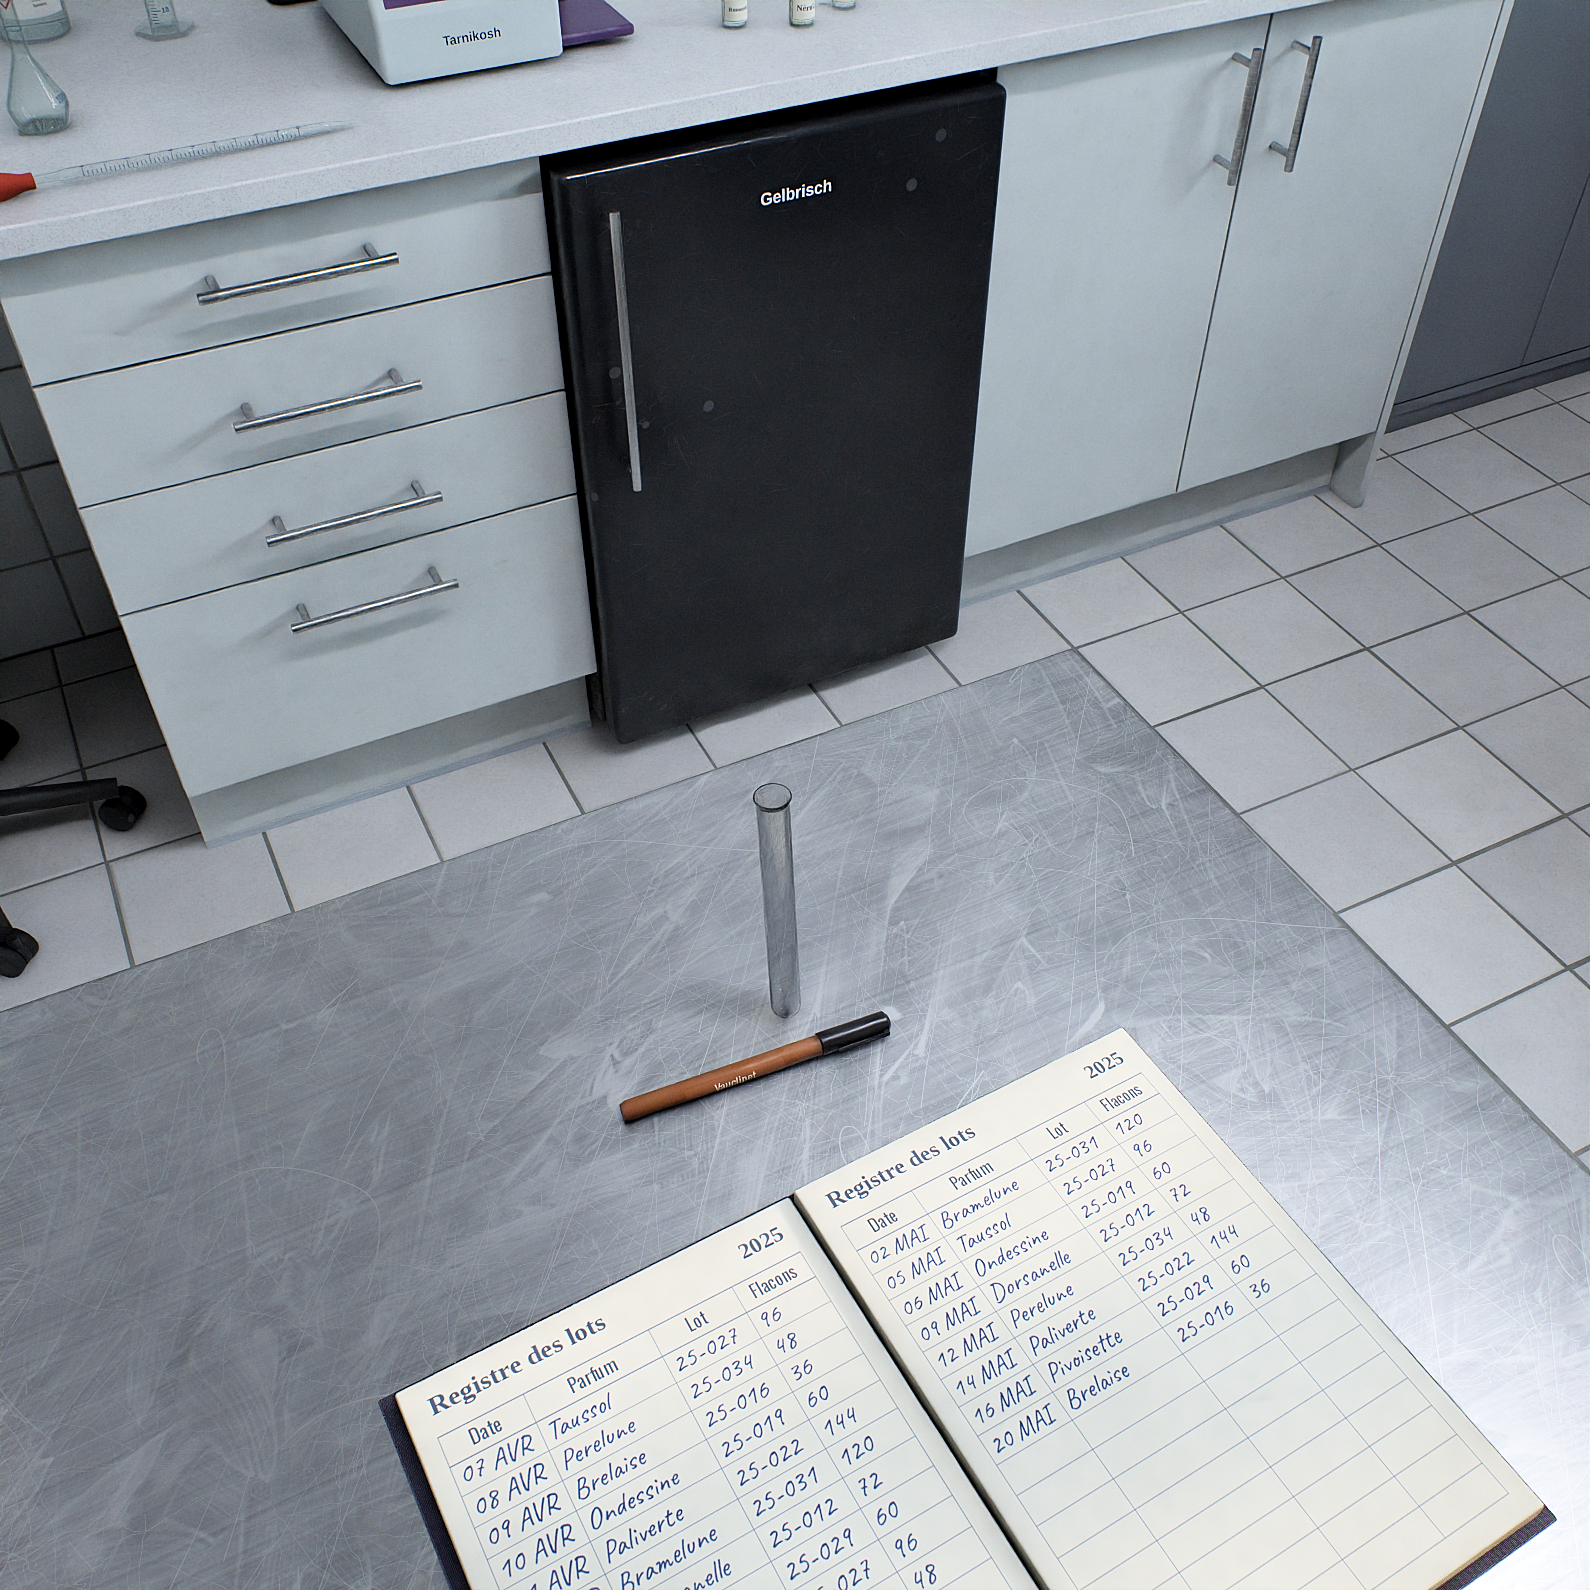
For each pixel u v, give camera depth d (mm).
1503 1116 769
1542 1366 679
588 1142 759
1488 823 2141
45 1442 655
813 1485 632
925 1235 708
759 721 2289
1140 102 1943
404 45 1621
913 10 1821
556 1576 607
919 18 1802
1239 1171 731
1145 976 832
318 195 1527
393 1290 704
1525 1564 621
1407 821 2146
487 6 1633
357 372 1704
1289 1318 680
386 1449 653
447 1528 621
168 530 1721
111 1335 689
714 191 1714
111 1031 806
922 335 1969
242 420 1641
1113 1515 621
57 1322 693
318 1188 741
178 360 1608
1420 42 2085
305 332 1649
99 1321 694
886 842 901
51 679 2356
